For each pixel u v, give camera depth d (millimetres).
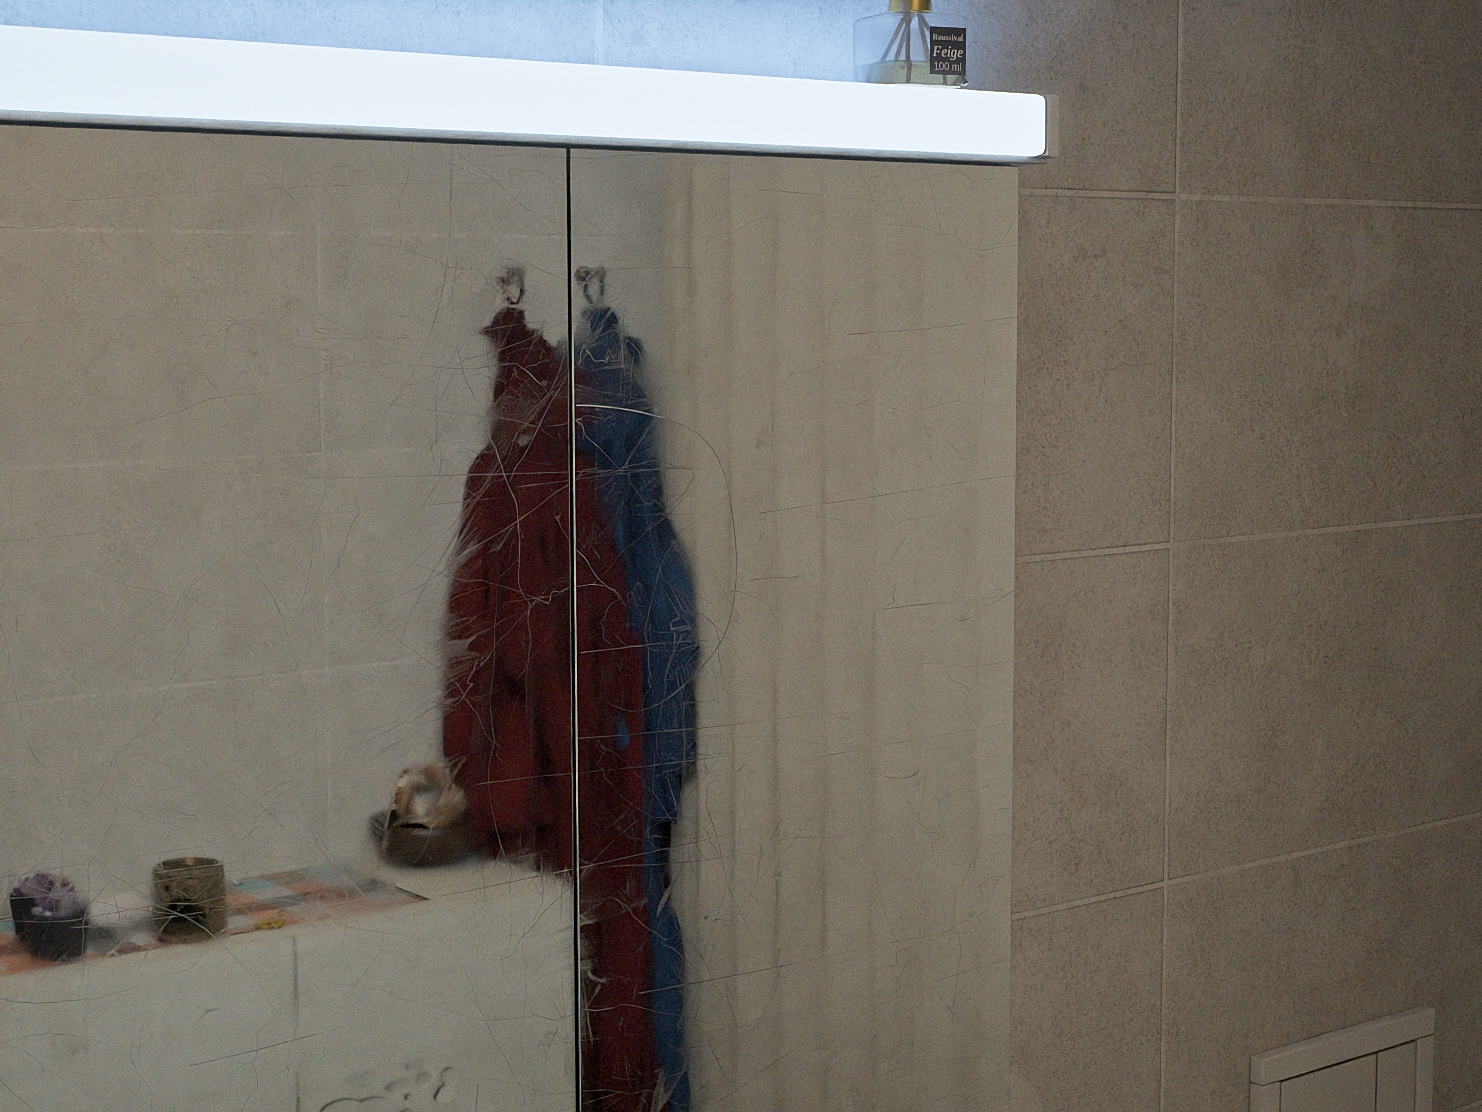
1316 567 2233
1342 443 2242
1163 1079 2163
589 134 1529
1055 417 2009
